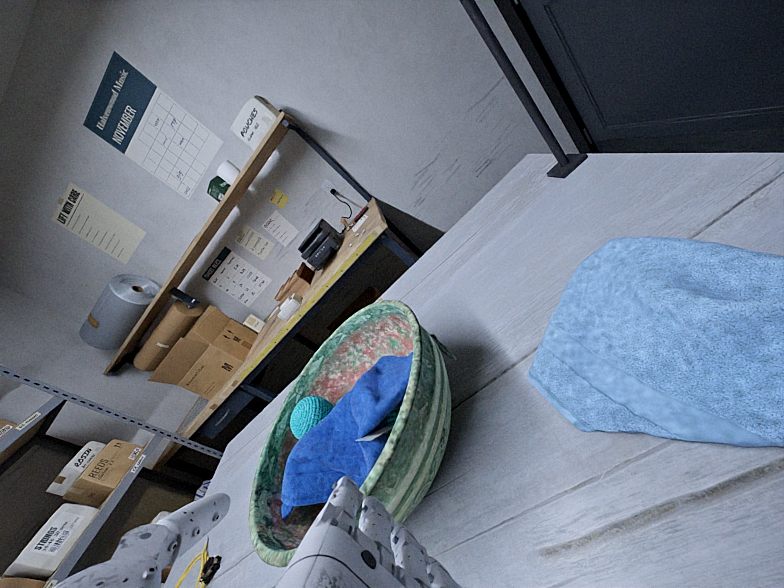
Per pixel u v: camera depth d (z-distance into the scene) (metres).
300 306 1.269
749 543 0.194
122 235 1.710
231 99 1.448
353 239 1.304
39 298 1.852
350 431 0.477
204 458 1.938
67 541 1.054
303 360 2.292
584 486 0.276
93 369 1.832
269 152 1.465
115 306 1.617
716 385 0.245
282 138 1.491
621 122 1.345
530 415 0.356
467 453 0.388
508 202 0.726
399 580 0.095
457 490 0.367
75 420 1.603
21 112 1.398
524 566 0.273
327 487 0.434
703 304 0.245
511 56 1.467
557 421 0.329
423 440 0.309
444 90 1.511
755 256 0.264
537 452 0.325
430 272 0.815
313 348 2.151
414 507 0.328
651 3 0.905
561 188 0.595
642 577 0.218
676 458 0.242
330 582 0.068
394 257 1.938
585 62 1.254
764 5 0.722
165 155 1.536
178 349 1.398
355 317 0.585
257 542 0.345
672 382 0.267
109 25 1.281
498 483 0.336
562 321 0.383
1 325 1.656
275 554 0.305
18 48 1.284
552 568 0.258
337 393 0.631
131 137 1.484
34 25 1.260
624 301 0.335
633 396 0.283
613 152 1.516
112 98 1.402
